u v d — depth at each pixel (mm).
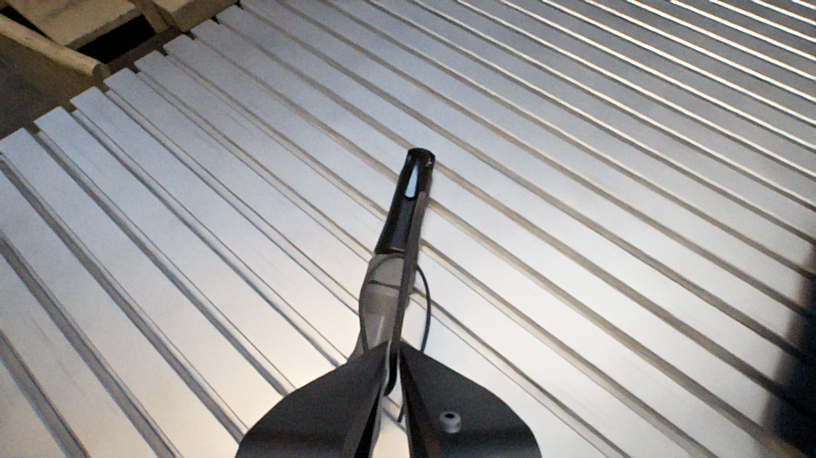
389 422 236
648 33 426
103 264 282
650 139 351
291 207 309
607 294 279
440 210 321
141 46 567
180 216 314
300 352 255
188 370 259
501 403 76
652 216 312
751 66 403
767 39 426
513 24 429
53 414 242
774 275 289
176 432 231
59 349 253
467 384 88
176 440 229
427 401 78
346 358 255
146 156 330
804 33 432
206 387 254
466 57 400
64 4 536
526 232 302
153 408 237
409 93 373
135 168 338
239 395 242
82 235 293
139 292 272
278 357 253
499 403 76
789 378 254
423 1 446
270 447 60
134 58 554
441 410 73
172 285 275
